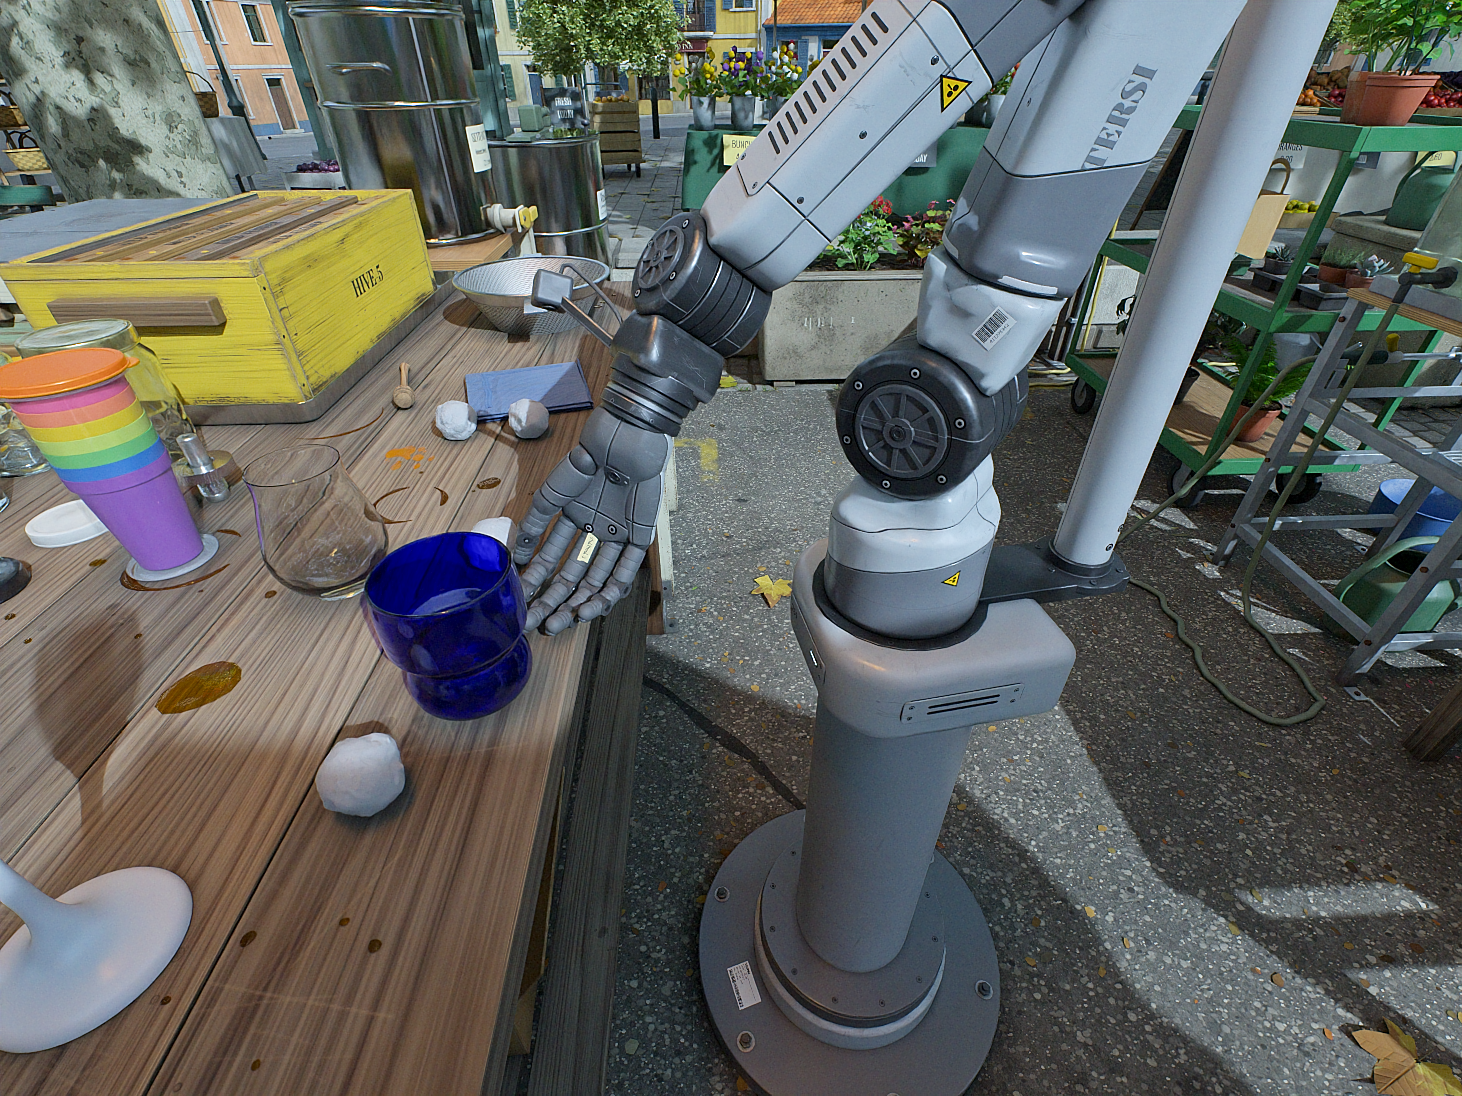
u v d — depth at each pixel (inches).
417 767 15.80
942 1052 37.70
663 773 54.73
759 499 88.92
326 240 33.97
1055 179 14.78
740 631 68.34
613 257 120.26
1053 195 15.01
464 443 29.24
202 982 12.16
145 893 12.87
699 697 61.26
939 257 17.14
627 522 19.15
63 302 28.06
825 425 106.92
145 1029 11.53
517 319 39.55
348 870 13.79
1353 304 59.77
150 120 84.58
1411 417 109.11
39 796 15.21
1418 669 63.76
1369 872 47.87
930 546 20.55
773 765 55.31
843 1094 36.19
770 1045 38.00
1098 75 13.41
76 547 23.04
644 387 17.27
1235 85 16.75
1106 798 52.74
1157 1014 40.79
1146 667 64.09
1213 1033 39.99
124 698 17.55
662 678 63.16
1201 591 73.22
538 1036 32.68
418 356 37.92
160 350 30.10
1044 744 56.92
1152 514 77.92
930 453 19.01
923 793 27.72
